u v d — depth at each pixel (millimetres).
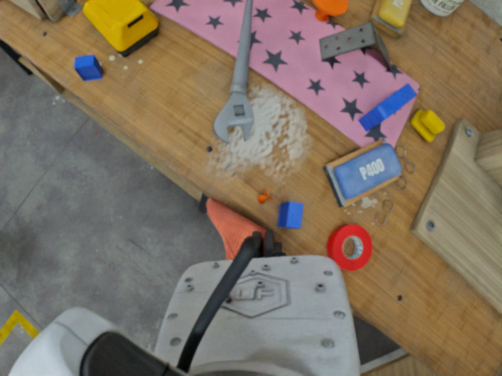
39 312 1275
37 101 1506
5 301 1304
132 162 1374
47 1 461
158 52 469
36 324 1265
